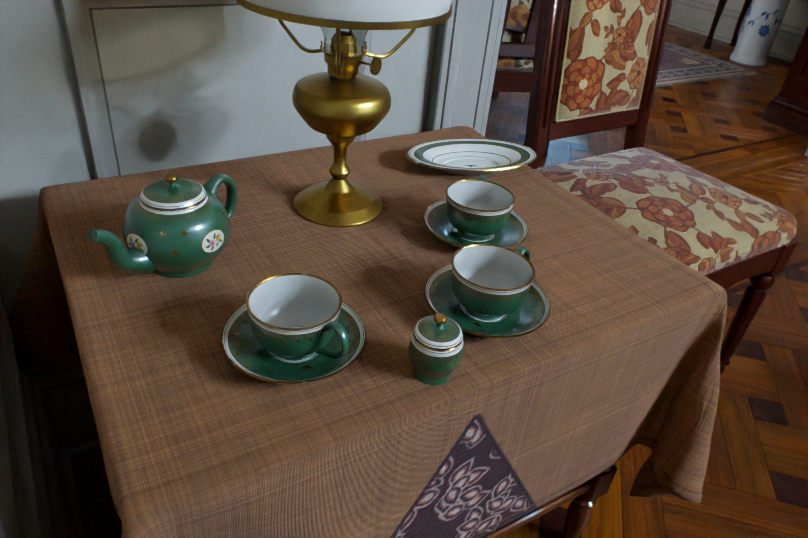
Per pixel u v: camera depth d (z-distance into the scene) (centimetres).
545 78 130.0
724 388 152.8
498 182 101.7
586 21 127.6
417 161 99.4
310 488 56.7
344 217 86.0
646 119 152.4
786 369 160.7
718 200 129.9
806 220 232.8
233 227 83.5
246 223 84.6
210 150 106.0
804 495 128.1
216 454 53.2
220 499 51.2
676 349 83.0
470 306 68.4
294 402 58.8
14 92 87.2
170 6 91.2
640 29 136.2
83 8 85.5
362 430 56.8
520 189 100.4
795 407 149.4
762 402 149.8
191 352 63.2
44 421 103.4
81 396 116.1
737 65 415.5
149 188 70.5
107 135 95.7
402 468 63.2
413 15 67.3
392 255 81.2
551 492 86.4
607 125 146.6
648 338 76.5
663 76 375.6
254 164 99.4
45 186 95.7
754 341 169.3
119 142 97.8
